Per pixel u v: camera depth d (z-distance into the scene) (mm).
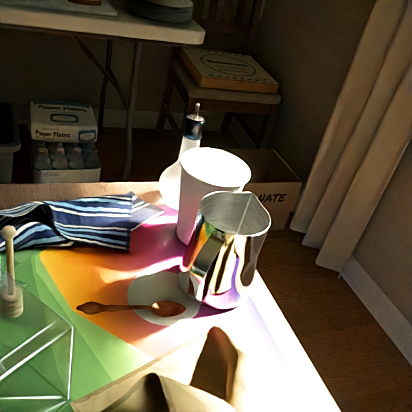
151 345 470
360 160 1655
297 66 2110
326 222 1830
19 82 2181
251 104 2051
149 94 2444
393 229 1623
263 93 2036
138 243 593
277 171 2049
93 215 613
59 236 546
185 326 499
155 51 2312
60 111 1871
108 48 2070
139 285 534
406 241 1571
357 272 1784
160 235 615
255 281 586
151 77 2390
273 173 2080
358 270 1782
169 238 614
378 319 1678
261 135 2185
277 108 2097
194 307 524
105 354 450
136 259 568
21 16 1335
